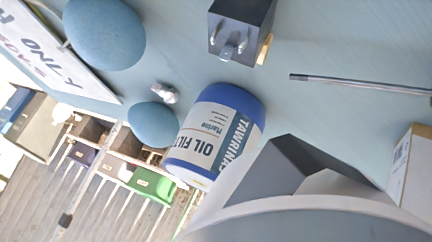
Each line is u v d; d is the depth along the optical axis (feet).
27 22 1.076
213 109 0.870
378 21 0.493
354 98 0.722
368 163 0.987
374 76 0.621
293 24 0.605
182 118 1.396
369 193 0.240
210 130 0.839
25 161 17.643
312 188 0.222
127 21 0.715
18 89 16.004
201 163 0.799
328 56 0.639
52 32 1.129
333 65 0.656
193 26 0.759
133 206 12.760
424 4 0.413
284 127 1.036
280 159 0.168
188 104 1.222
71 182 15.013
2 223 15.514
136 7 0.783
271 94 0.887
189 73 0.991
